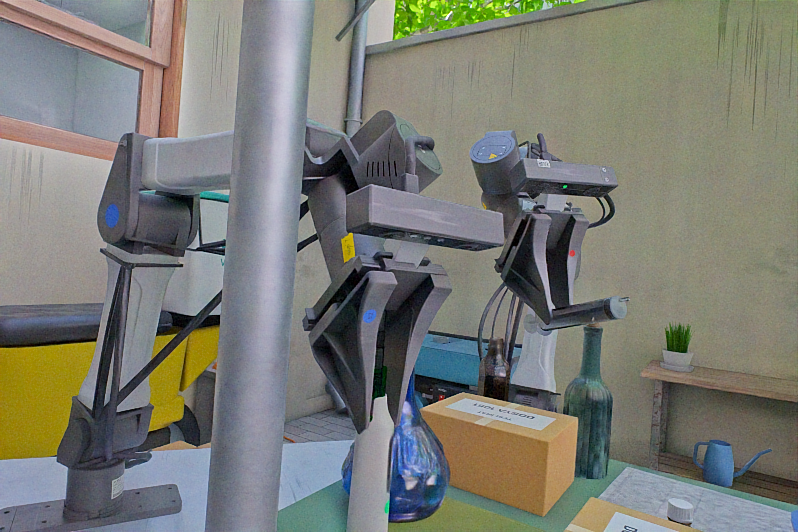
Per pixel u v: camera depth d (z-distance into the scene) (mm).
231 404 248
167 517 649
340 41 3191
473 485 581
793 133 2108
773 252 2127
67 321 1435
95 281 2033
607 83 2506
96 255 2030
